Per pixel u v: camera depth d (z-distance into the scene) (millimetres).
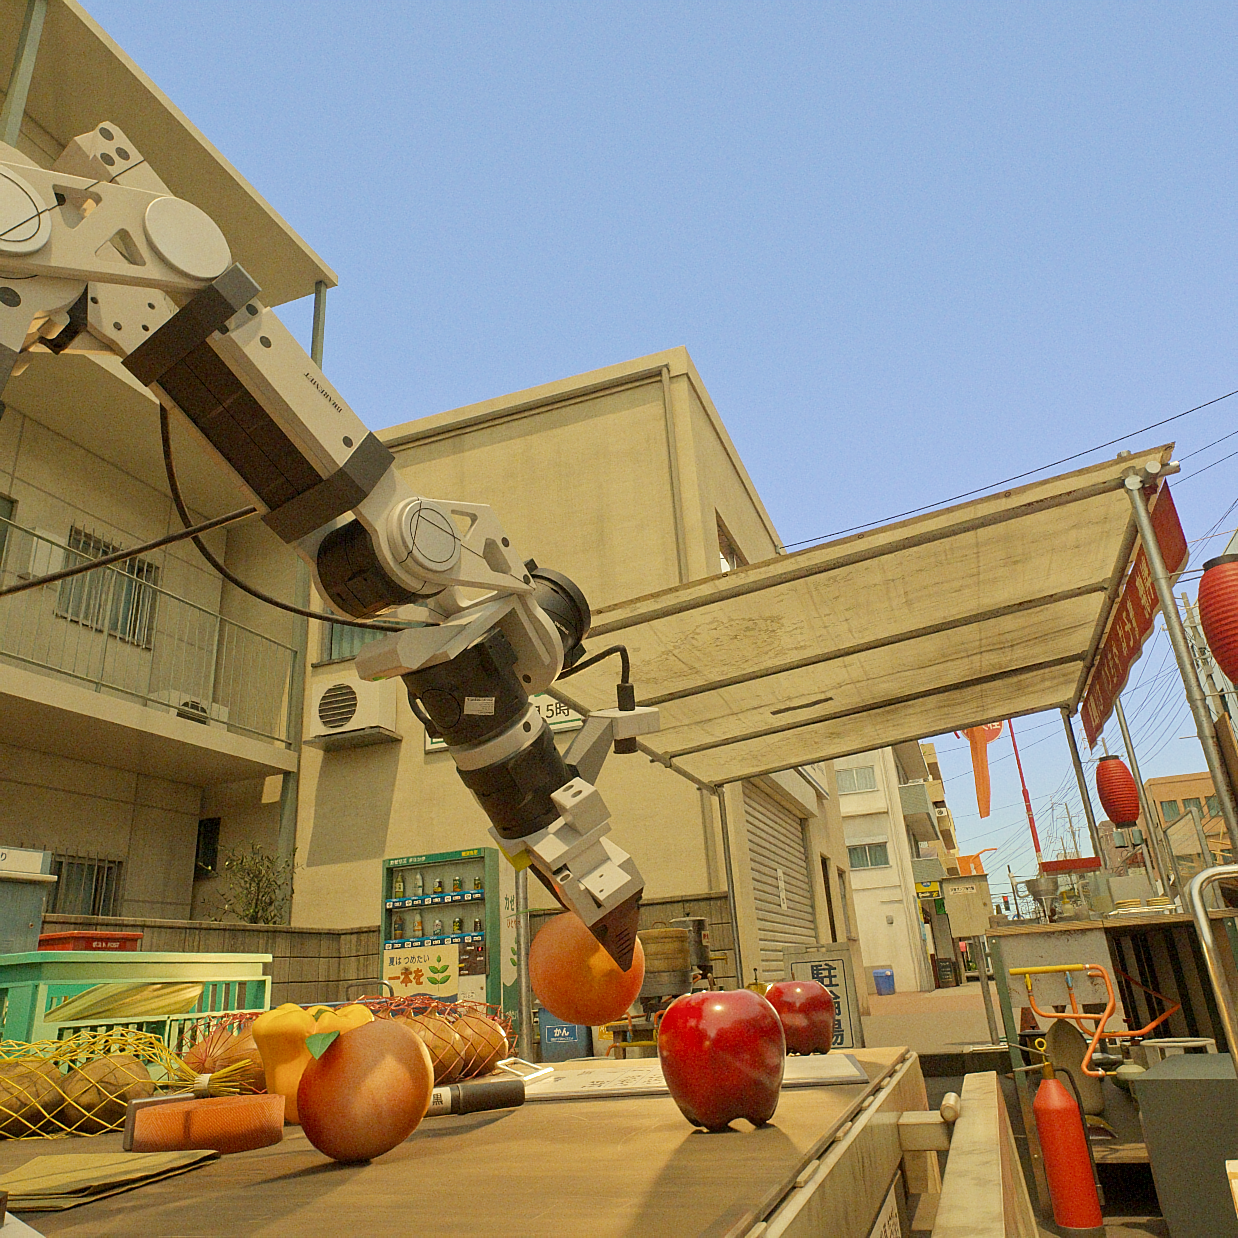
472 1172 452
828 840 13574
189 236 452
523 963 3554
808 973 6763
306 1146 576
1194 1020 3820
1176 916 2988
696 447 9655
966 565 3923
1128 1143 3026
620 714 609
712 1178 399
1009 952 3145
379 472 511
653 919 7758
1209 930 1674
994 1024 7098
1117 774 6113
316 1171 485
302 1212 389
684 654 4343
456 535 536
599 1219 342
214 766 9250
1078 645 5271
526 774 546
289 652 10429
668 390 9713
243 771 9519
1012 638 4873
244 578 11017
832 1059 845
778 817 10833
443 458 10574
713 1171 414
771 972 8983
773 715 5543
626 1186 395
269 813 9826
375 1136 491
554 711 9029
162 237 440
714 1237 307
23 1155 626
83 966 1012
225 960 1193
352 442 502
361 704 9435
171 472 566
